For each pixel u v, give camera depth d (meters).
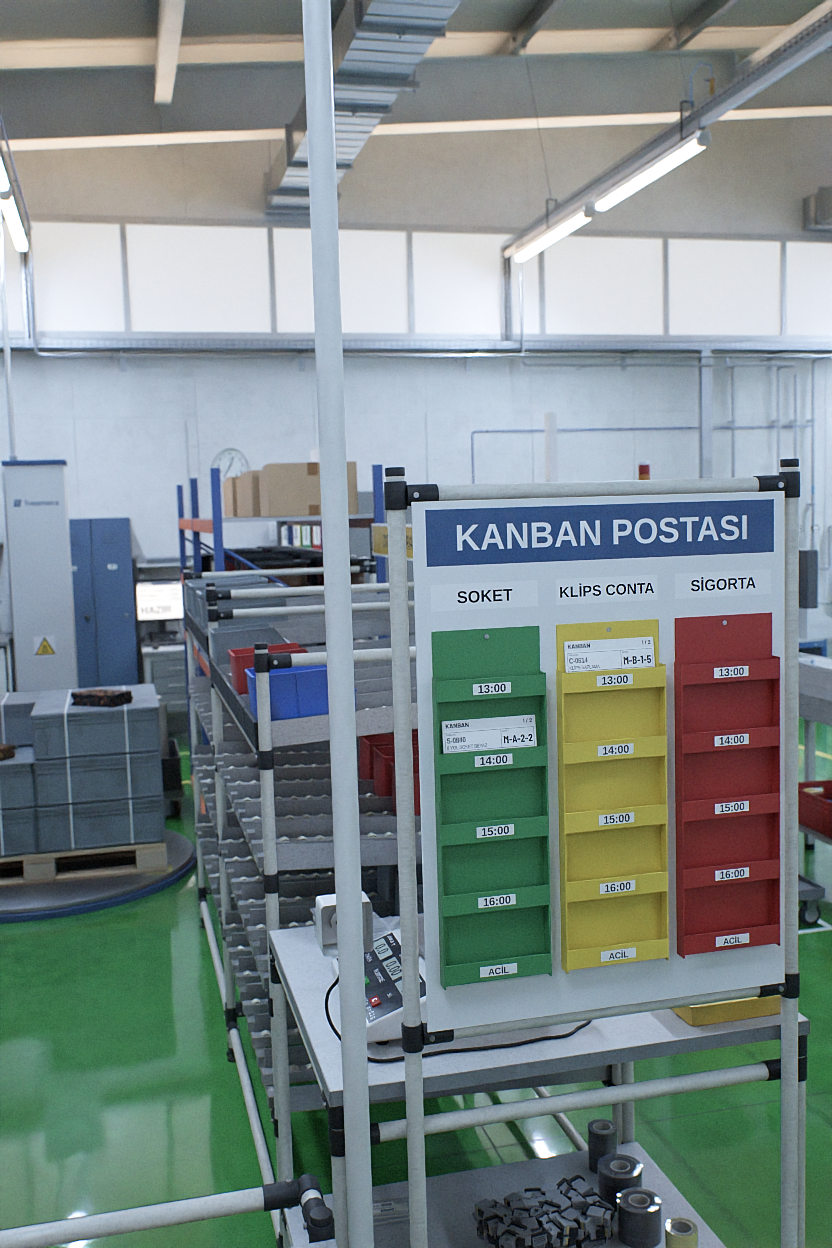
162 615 9.573
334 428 1.706
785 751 1.957
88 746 5.687
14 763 5.604
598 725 1.856
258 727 2.557
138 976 4.650
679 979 1.932
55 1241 1.535
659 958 1.893
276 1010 2.551
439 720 1.791
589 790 1.862
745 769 1.926
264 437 9.842
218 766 3.628
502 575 1.799
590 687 1.824
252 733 2.622
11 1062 3.945
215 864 4.407
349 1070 1.799
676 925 1.922
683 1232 2.320
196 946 4.954
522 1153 3.297
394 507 1.752
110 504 9.587
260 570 5.112
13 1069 3.894
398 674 1.779
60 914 5.363
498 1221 2.388
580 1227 2.376
